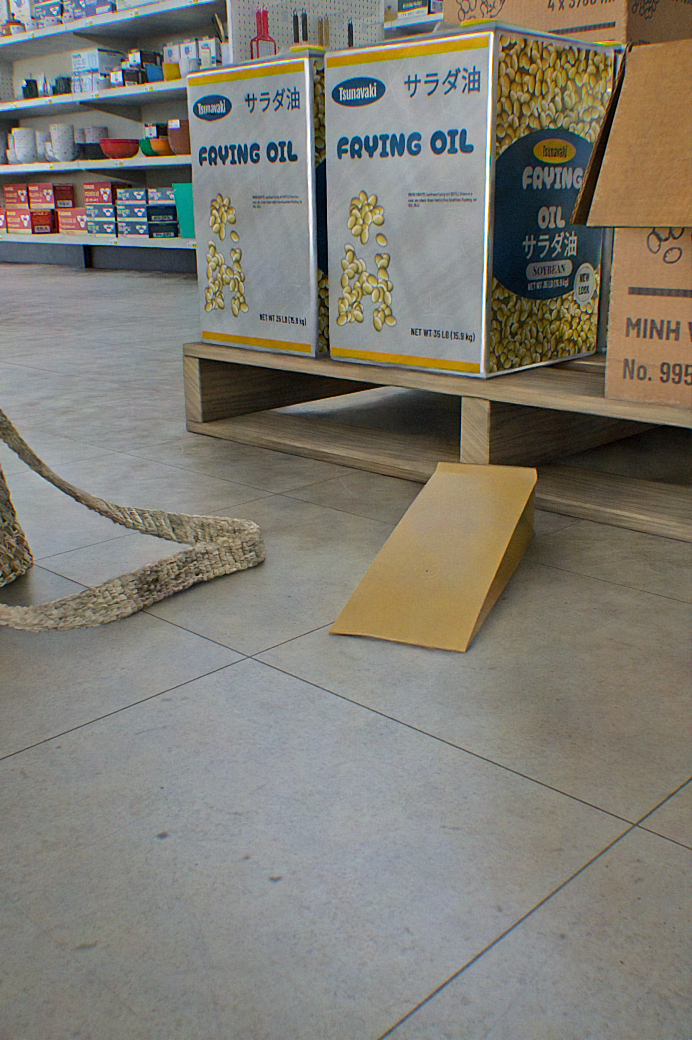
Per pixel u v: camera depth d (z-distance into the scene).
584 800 0.562
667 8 1.522
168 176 5.188
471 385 1.107
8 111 5.490
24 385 1.867
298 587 0.876
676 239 0.924
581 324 1.239
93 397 1.744
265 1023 0.414
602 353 1.289
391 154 1.134
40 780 0.589
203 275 1.403
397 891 0.490
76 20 4.836
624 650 0.746
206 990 0.431
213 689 0.695
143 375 1.960
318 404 1.660
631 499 1.056
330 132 1.186
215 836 0.535
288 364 1.297
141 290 3.844
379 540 0.994
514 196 1.092
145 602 0.830
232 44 4.088
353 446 1.299
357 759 0.606
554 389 1.056
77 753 0.617
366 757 0.608
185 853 0.521
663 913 0.474
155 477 1.232
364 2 4.552
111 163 4.859
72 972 0.443
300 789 0.576
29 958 0.451
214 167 1.339
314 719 0.653
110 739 0.632
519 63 1.055
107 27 4.772
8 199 5.975
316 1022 0.414
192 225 4.672
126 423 1.536
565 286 1.197
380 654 0.745
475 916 0.473
